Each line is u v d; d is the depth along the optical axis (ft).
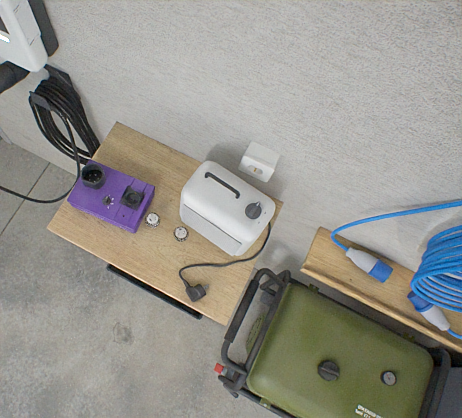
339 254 3.878
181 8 2.342
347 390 4.231
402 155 2.512
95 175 3.716
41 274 6.480
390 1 1.715
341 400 4.201
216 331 6.228
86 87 3.837
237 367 4.186
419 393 4.236
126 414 5.858
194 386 5.982
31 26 2.892
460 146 2.221
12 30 2.833
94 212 3.645
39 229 6.712
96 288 6.417
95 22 2.868
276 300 4.524
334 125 2.578
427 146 2.342
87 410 5.870
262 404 4.371
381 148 2.550
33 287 6.415
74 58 3.465
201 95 3.013
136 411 5.871
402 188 2.803
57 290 6.403
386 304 3.735
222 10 2.206
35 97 3.760
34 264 6.529
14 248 6.609
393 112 2.243
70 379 5.998
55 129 4.999
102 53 3.178
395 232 3.372
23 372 6.023
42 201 5.308
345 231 3.808
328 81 2.278
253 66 2.469
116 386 5.973
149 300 6.366
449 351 5.403
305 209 3.817
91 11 2.780
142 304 6.346
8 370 6.030
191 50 2.623
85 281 6.451
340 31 1.960
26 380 5.989
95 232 3.792
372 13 1.801
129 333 6.208
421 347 4.559
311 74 2.295
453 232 2.964
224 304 3.595
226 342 4.074
